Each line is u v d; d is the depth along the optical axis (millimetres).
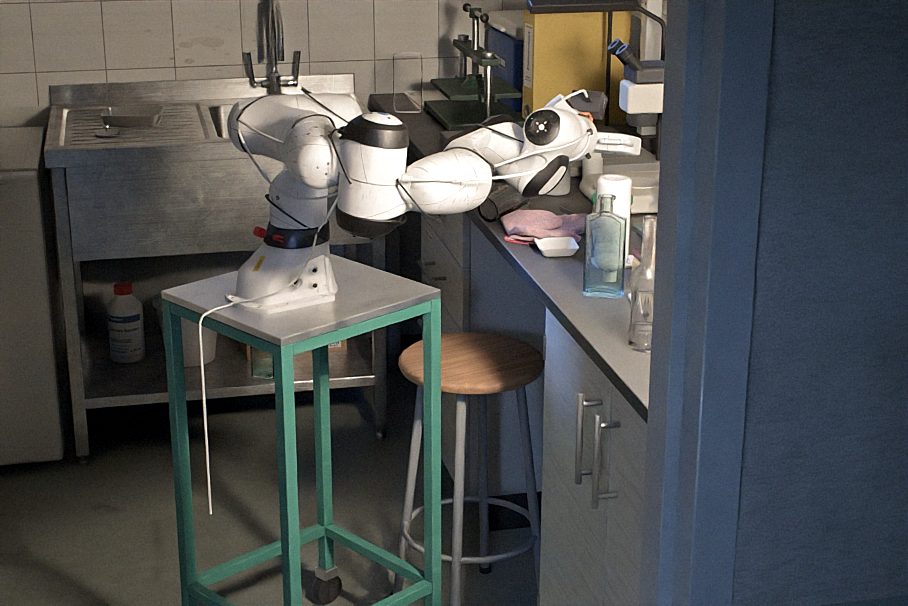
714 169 1064
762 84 1050
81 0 4297
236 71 4459
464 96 4006
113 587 3510
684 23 1065
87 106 4353
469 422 3668
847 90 1073
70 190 3872
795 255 1106
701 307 1106
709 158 1071
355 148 2509
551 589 2938
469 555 3659
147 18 4354
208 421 4433
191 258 4613
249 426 4399
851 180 1097
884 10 1059
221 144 3914
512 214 3140
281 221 2838
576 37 4012
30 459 4055
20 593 3483
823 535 1193
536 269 2886
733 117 1053
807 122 1074
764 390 1138
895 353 1153
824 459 1170
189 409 4519
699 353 1117
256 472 4102
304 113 2678
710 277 1090
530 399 3680
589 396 2596
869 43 1065
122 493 3979
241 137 2737
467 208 2617
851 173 1095
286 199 2818
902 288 1136
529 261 2935
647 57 3715
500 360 3202
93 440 4303
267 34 4444
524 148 2767
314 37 4478
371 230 2549
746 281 1097
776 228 1096
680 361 1146
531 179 2783
